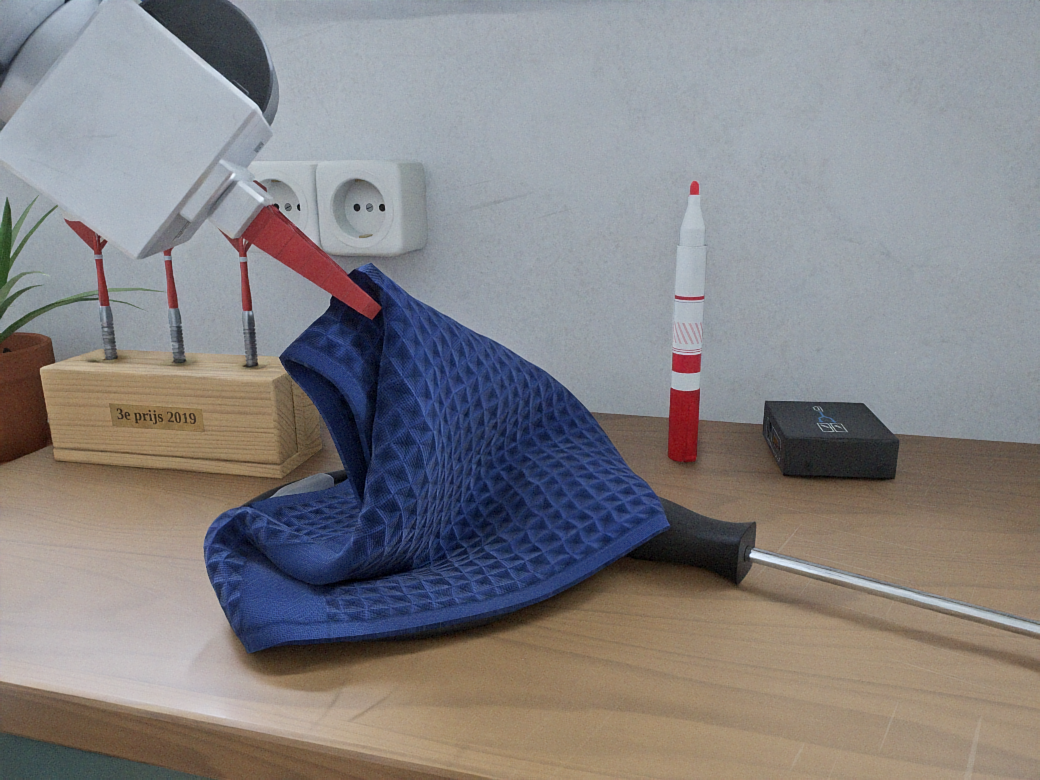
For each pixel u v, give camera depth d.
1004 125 0.473
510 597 0.310
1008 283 0.495
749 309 0.540
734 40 0.500
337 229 0.558
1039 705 0.266
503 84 0.544
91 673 0.289
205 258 0.643
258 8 0.599
